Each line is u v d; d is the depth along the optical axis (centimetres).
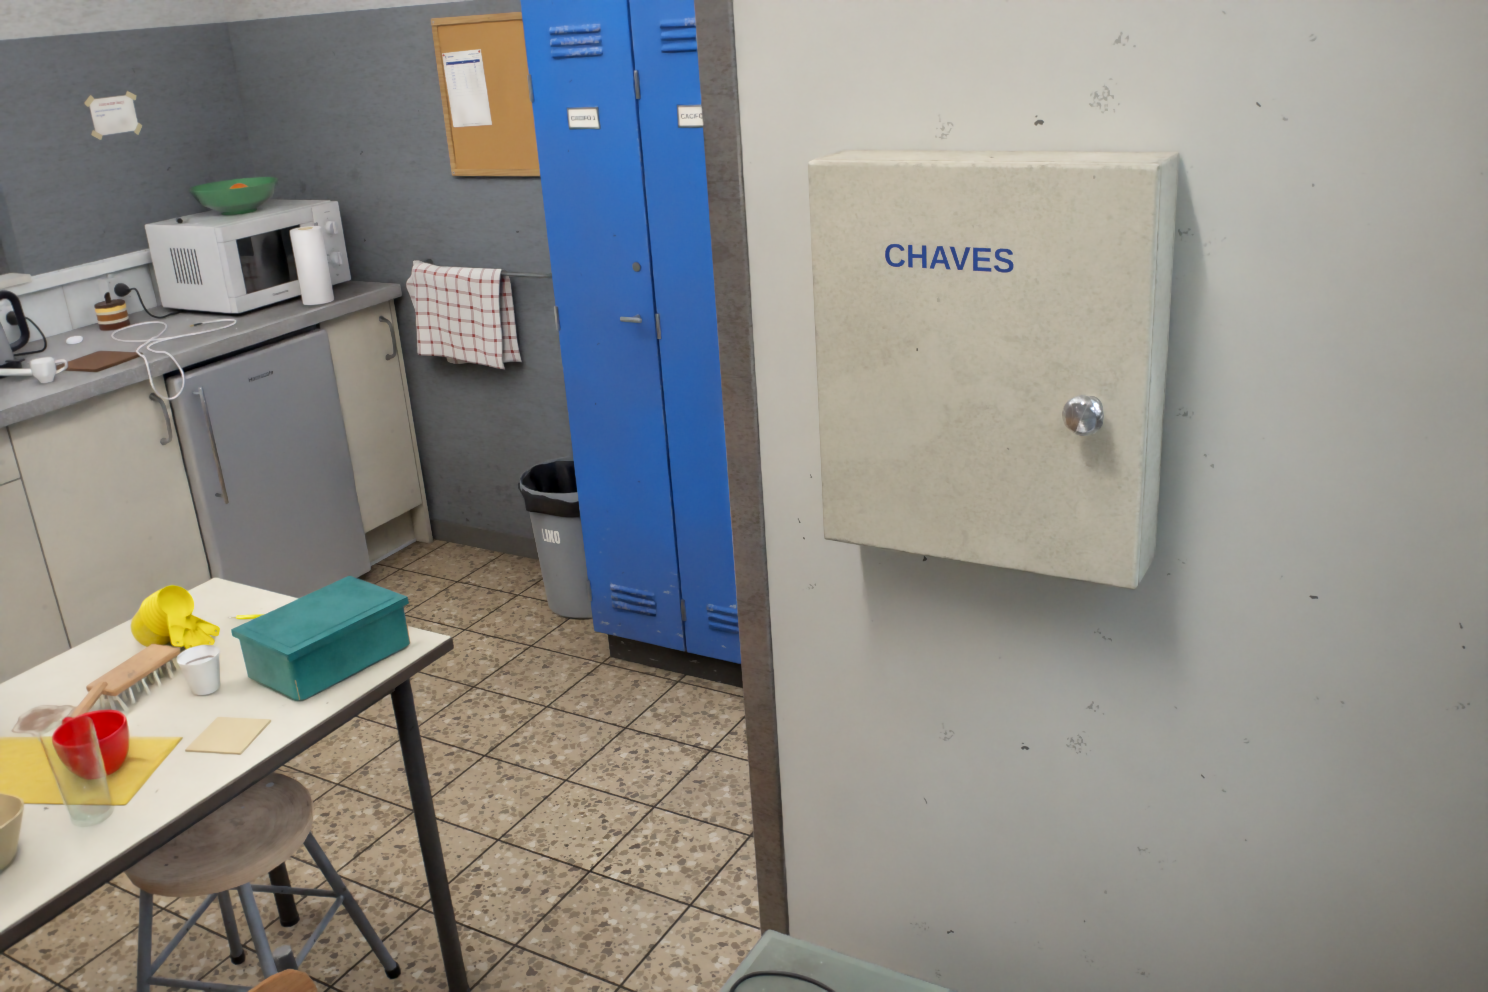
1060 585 120.1
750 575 137.9
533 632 368.3
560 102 289.1
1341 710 110.6
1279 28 94.3
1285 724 113.7
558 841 275.0
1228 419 106.7
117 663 206.3
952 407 110.5
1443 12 88.7
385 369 405.8
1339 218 96.9
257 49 400.6
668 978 234.0
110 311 364.4
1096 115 103.3
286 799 215.4
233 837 206.0
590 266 301.3
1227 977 126.1
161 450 337.4
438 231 389.3
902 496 116.2
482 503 421.8
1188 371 107.0
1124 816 125.5
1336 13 92.1
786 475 131.4
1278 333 102.2
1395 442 100.6
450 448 420.2
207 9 396.3
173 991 237.7
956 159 104.3
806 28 113.1
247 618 218.6
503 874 265.5
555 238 303.6
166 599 207.6
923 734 134.4
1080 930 133.2
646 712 322.9
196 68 395.9
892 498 116.8
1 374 314.0
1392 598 105.0
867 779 140.4
